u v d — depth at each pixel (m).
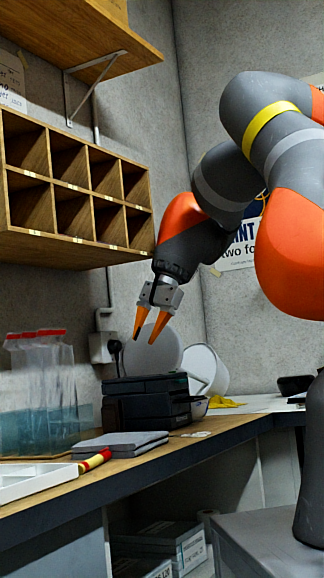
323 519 0.799
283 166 0.982
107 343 1.679
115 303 1.822
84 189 1.330
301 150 0.980
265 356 2.235
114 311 1.812
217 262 2.328
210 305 2.337
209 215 1.367
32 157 1.253
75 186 1.301
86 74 1.774
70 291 1.640
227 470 1.606
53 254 1.387
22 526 0.765
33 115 1.600
